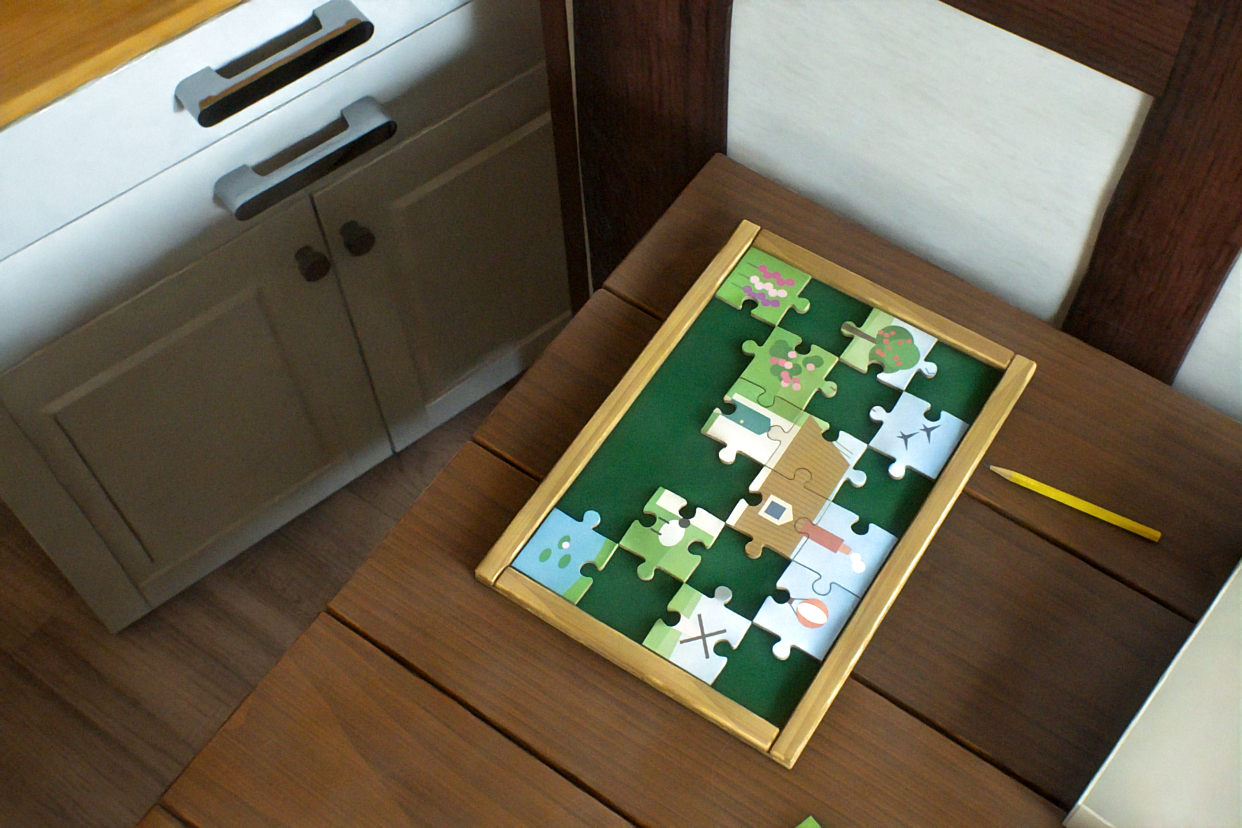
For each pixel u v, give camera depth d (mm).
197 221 1405
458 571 1034
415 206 1589
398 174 1536
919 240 1217
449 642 1008
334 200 1502
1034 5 963
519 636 1009
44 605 1821
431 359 1820
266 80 1282
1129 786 948
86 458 1539
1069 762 959
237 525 1802
